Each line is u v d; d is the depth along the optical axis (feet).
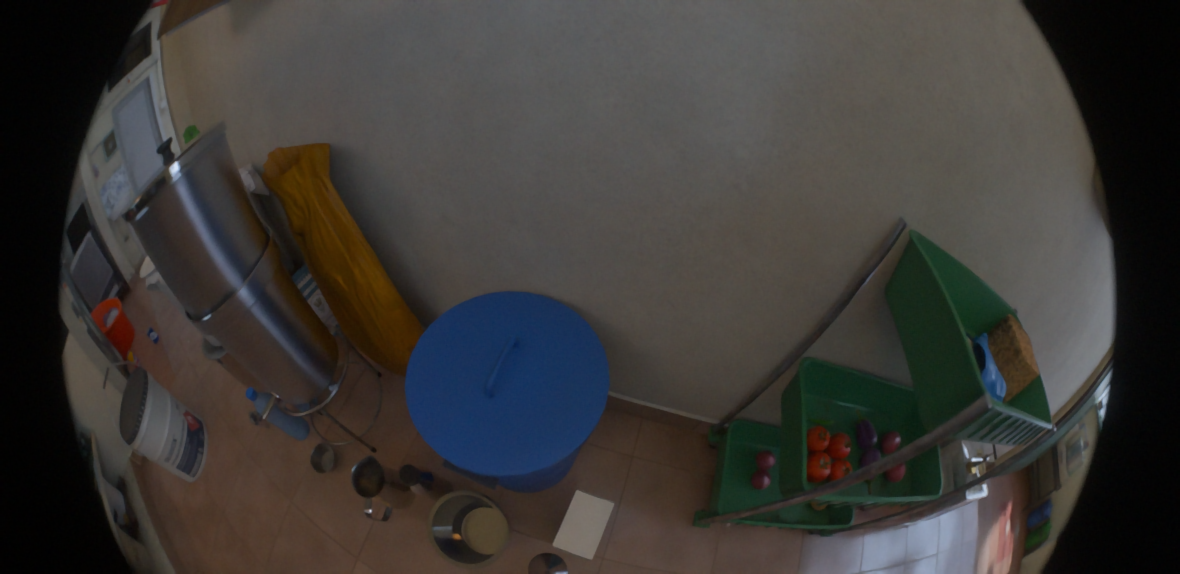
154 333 2.238
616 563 2.184
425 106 1.350
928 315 0.764
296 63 1.176
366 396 2.917
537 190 1.582
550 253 1.881
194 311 0.858
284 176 1.286
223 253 0.927
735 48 0.845
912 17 0.396
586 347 1.842
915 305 0.854
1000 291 0.833
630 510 2.513
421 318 3.059
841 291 1.408
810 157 1.030
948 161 0.695
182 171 0.531
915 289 0.864
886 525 1.960
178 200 0.560
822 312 1.550
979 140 0.521
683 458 2.857
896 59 0.570
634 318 2.079
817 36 0.681
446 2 0.916
